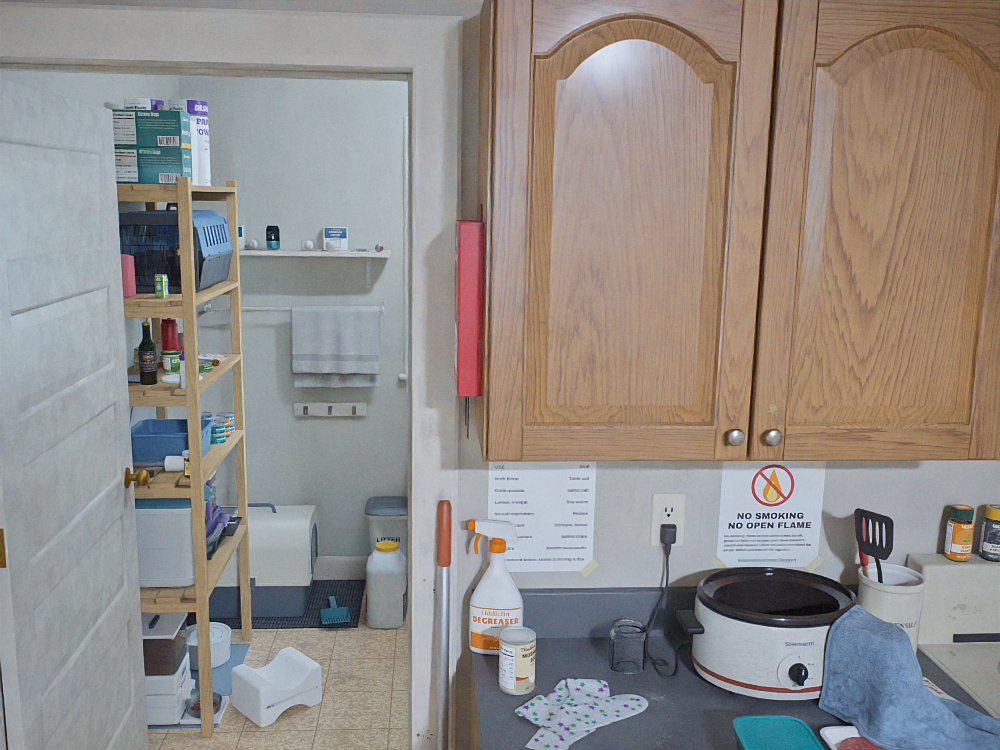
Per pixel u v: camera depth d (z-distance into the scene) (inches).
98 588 101.14
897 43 57.09
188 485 124.02
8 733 81.23
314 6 66.05
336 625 155.83
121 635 109.71
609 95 56.37
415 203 68.61
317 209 162.68
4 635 79.55
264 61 66.08
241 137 159.54
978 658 73.36
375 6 66.33
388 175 162.43
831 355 60.42
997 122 58.63
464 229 59.88
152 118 110.41
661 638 75.75
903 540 76.96
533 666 67.05
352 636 152.56
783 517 75.80
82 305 96.32
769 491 75.29
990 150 58.86
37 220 84.59
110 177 104.70
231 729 125.52
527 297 58.33
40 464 85.64
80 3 64.95
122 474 109.15
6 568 78.47
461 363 61.51
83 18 64.46
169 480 117.91
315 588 170.29
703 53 56.57
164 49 65.45
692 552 75.87
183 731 124.86
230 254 136.84
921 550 77.25
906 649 62.42
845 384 60.86
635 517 74.95
